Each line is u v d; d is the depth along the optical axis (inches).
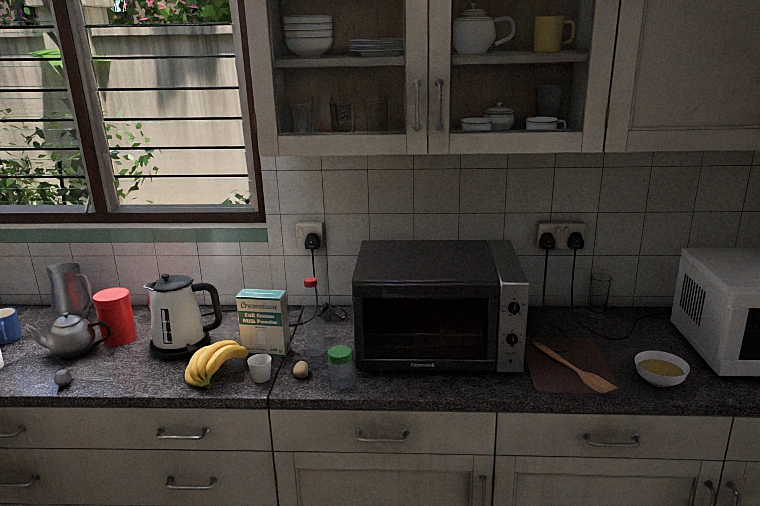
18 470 68.38
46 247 83.09
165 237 81.53
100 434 66.01
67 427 65.91
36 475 68.37
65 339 70.26
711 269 66.48
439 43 59.30
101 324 72.45
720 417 61.06
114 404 64.51
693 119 60.90
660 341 72.67
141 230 81.35
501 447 63.82
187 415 64.52
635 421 61.78
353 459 65.44
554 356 68.95
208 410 64.15
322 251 81.11
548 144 62.23
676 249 78.36
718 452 62.55
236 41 75.31
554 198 76.82
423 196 77.64
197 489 66.08
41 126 162.10
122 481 68.19
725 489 64.14
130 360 71.21
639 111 60.89
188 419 64.70
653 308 80.94
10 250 83.54
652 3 57.35
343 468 65.94
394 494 67.22
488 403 61.98
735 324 62.19
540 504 66.60
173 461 66.81
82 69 76.87
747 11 57.18
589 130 61.50
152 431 65.51
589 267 79.88
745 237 77.31
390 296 61.25
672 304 81.12
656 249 78.51
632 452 63.14
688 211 76.50
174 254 82.44
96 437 66.19
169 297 69.31
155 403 64.19
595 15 57.68
